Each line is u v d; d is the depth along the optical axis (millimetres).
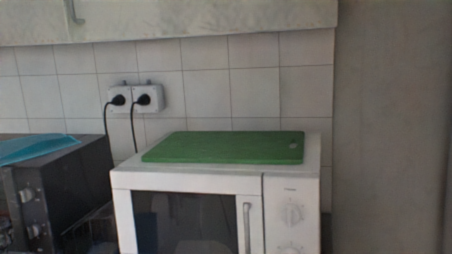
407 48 1036
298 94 1126
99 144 1206
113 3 860
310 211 774
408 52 1037
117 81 1264
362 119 1110
